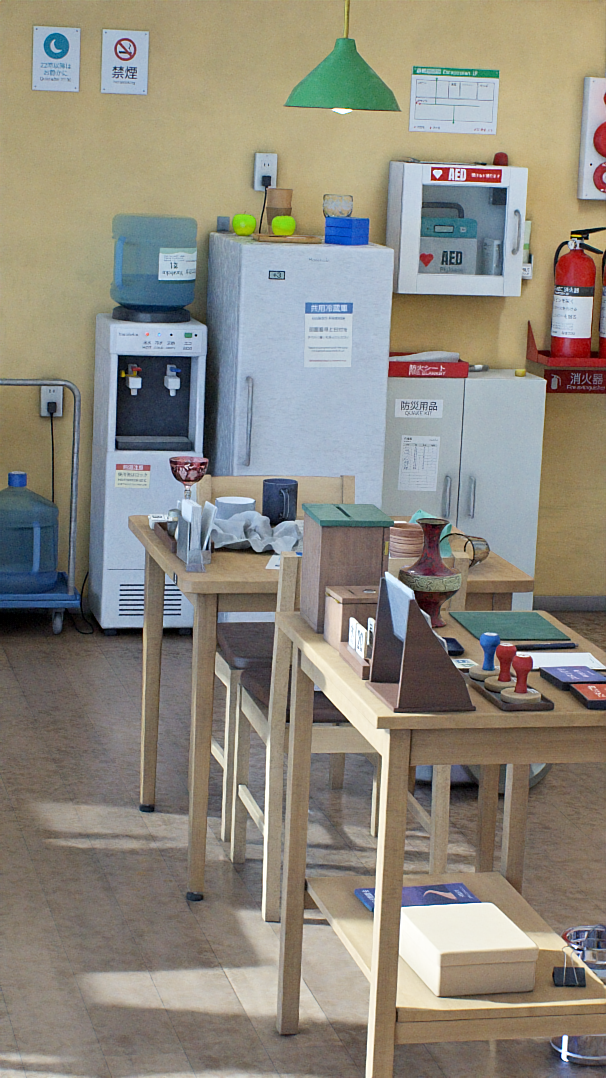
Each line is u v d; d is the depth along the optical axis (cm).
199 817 528.0
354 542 430.4
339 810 602.7
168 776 625.5
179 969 490.0
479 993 400.4
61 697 700.1
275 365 751.1
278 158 797.4
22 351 790.9
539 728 387.7
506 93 810.1
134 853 562.1
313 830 585.5
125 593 776.5
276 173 795.4
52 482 797.5
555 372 832.0
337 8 792.3
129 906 526.0
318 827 588.1
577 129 817.8
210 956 498.1
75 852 560.9
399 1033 392.4
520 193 798.3
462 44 803.7
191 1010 468.7
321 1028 462.6
